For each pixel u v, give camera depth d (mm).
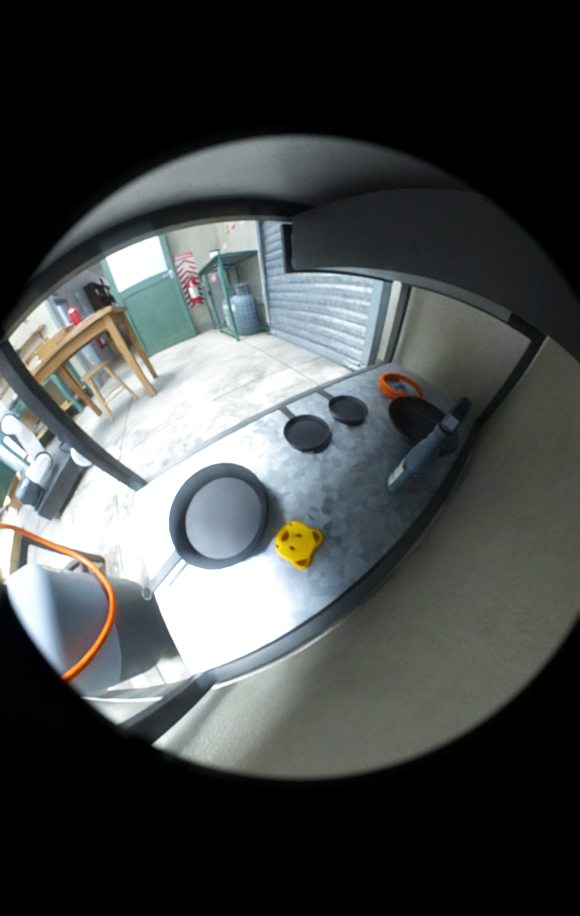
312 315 1019
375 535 334
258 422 547
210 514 372
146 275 1009
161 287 1250
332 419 539
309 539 316
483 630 54
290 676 155
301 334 1240
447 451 381
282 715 71
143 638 182
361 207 85
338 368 1069
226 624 237
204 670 169
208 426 800
